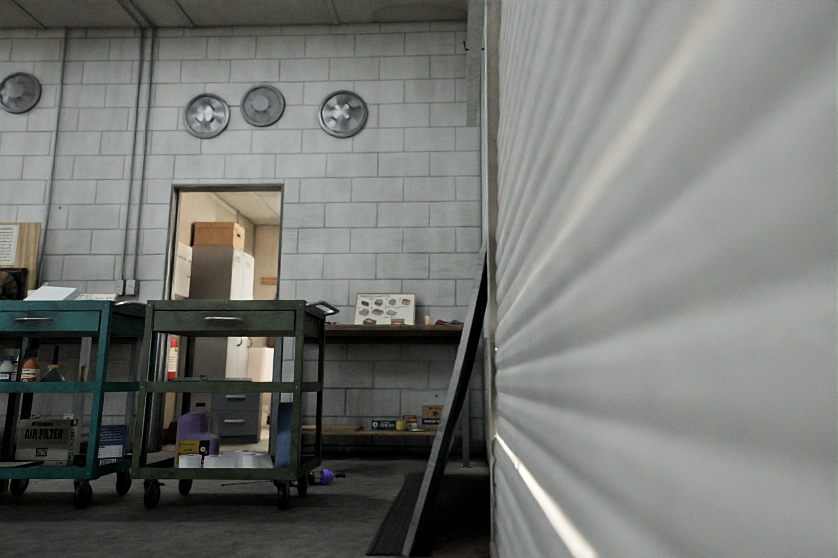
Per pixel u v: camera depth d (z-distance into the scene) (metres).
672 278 0.343
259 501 2.684
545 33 0.962
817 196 0.206
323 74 4.934
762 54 0.244
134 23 5.043
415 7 4.774
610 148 0.517
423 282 4.592
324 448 4.425
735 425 0.272
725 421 0.281
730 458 0.286
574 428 0.640
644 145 0.393
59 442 2.908
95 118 4.982
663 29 0.385
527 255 1.183
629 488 0.431
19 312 2.653
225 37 5.041
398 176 4.750
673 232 0.340
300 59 4.968
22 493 2.920
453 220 4.661
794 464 0.232
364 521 2.305
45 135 4.980
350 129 4.822
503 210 1.716
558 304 0.742
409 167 4.756
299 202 4.762
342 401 4.475
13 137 4.992
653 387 0.376
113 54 5.071
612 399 0.479
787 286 0.237
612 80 0.523
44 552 1.917
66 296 2.779
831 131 0.199
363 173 4.770
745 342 0.257
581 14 0.658
